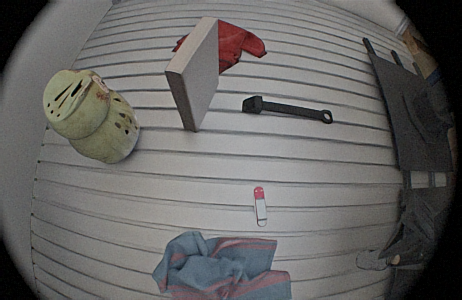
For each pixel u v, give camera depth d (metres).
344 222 0.366
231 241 0.336
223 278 0.321
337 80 0.467
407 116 0.415
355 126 0.442
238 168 0.400
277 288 0.328
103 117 0.279
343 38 0.531
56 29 0.355
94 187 0.386
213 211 0.377
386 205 0.384
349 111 0.440
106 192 0.395
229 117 0.430
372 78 0.478
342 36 0.529
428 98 0.345
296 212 0.375
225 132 0.433
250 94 0.459
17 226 0.296
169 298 0.326
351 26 0.556
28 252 0.314
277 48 0.492
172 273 0.313
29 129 0.359
